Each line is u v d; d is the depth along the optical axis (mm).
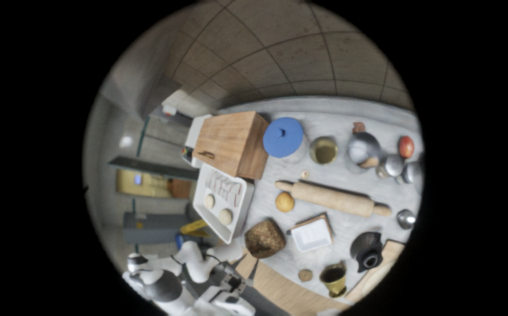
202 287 875
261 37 176
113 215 1265
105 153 1097
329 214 313
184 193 3237
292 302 376
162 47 133
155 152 2013
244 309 119
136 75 105
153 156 1994
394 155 148
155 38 74
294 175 419
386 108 170
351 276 189
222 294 153
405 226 119
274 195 455
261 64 276
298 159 404
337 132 340
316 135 390
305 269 302
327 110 353
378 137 240
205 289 861
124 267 659
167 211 2425
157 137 1977
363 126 267
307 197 327
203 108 792
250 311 120
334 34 100
